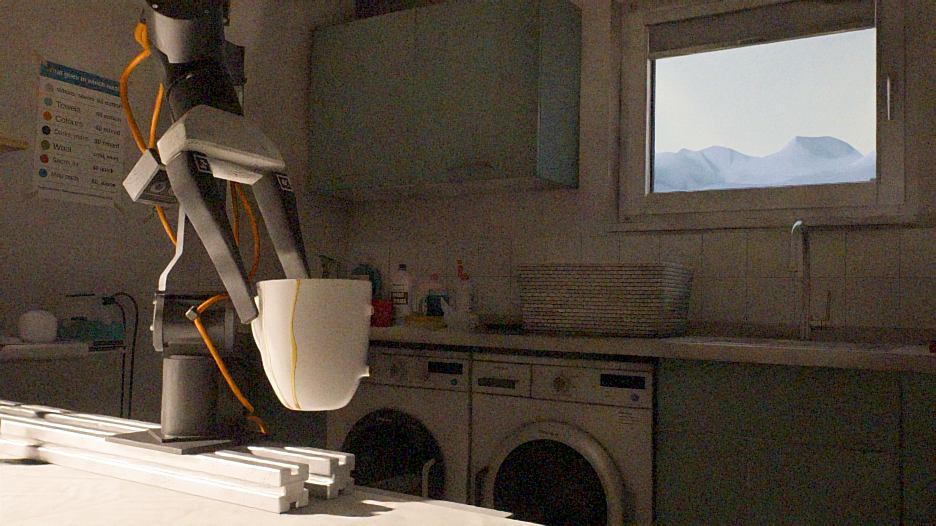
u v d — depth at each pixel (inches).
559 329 104.21
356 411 113.47
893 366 76.81
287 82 133.77
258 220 128.43
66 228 102.14
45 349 79.25
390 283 140.03
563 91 118.08
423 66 122.59
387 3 143.94
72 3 102.94
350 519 29.73
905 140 102.65
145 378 111.42
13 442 39.82
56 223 101.07
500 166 114.46
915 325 97.28
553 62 115.50
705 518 87.03
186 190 23.98
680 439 88.90
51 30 100.66
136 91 110.48
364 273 132.45
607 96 120.47
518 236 127.35
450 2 120.51
